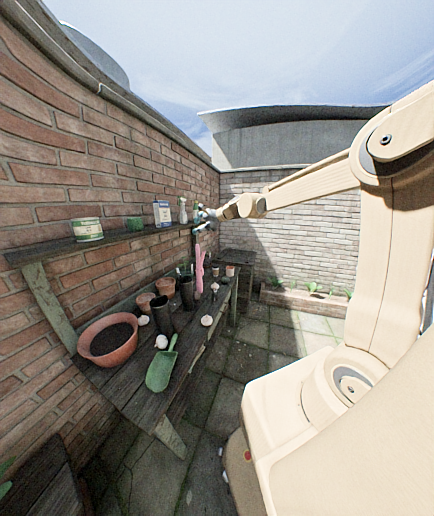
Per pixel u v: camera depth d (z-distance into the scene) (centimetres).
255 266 218.3
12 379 33.3
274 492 14.4
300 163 238.2
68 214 46.4
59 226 44.2
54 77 33.6
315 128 208.5
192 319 70.1
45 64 32.2
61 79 34.8
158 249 98.6
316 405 21.9
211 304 82.0
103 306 64.6
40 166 35.4
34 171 34.0
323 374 23.2
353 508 6.3
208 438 68.8
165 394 37.8
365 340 17.2
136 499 48.1
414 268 12.1
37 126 32.3
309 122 208.4
